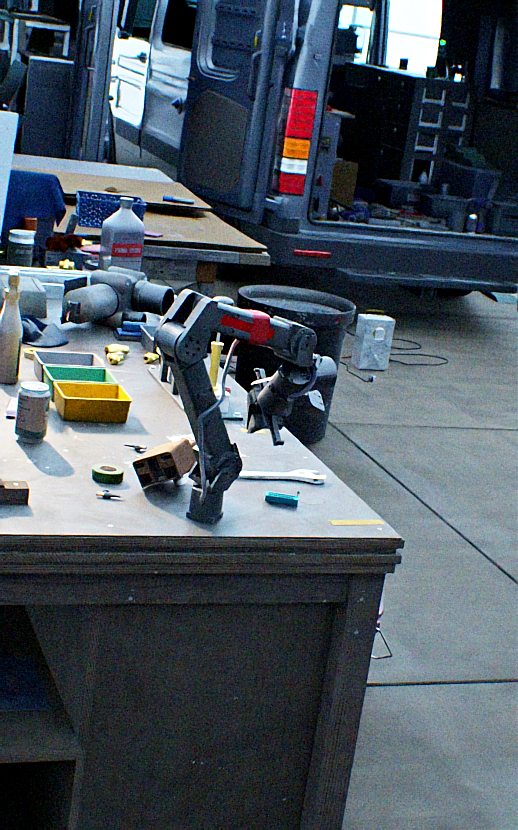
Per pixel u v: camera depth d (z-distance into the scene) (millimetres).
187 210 6530
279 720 2825
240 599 2667
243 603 2719
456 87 10242
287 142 8587
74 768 2712
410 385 7764
